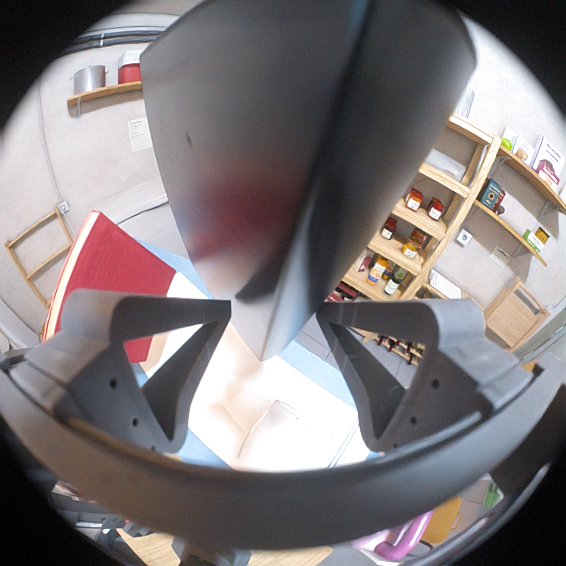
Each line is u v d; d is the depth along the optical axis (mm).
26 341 574
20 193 402
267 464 269
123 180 1195
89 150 775
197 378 62
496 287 867
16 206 408
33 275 735
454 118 433
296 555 178
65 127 482
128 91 705
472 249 901
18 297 612
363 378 60
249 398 358
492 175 596
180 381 54
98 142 801
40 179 521
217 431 299
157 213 1154
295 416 344
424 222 801
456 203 815
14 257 494
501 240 728
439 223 842
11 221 405
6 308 429
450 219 920
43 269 821
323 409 359
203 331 78
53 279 944
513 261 711
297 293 50
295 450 295
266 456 280
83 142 690
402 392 54
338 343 78
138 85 654
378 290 1264
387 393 54
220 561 117
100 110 637
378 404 52
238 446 286
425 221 795
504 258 753
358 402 58
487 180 565
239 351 427
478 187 530
